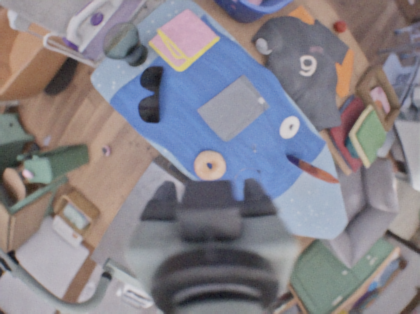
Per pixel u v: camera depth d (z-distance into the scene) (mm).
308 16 638
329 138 751
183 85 440
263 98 481
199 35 420
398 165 2049
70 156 889
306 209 596
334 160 877
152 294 57
